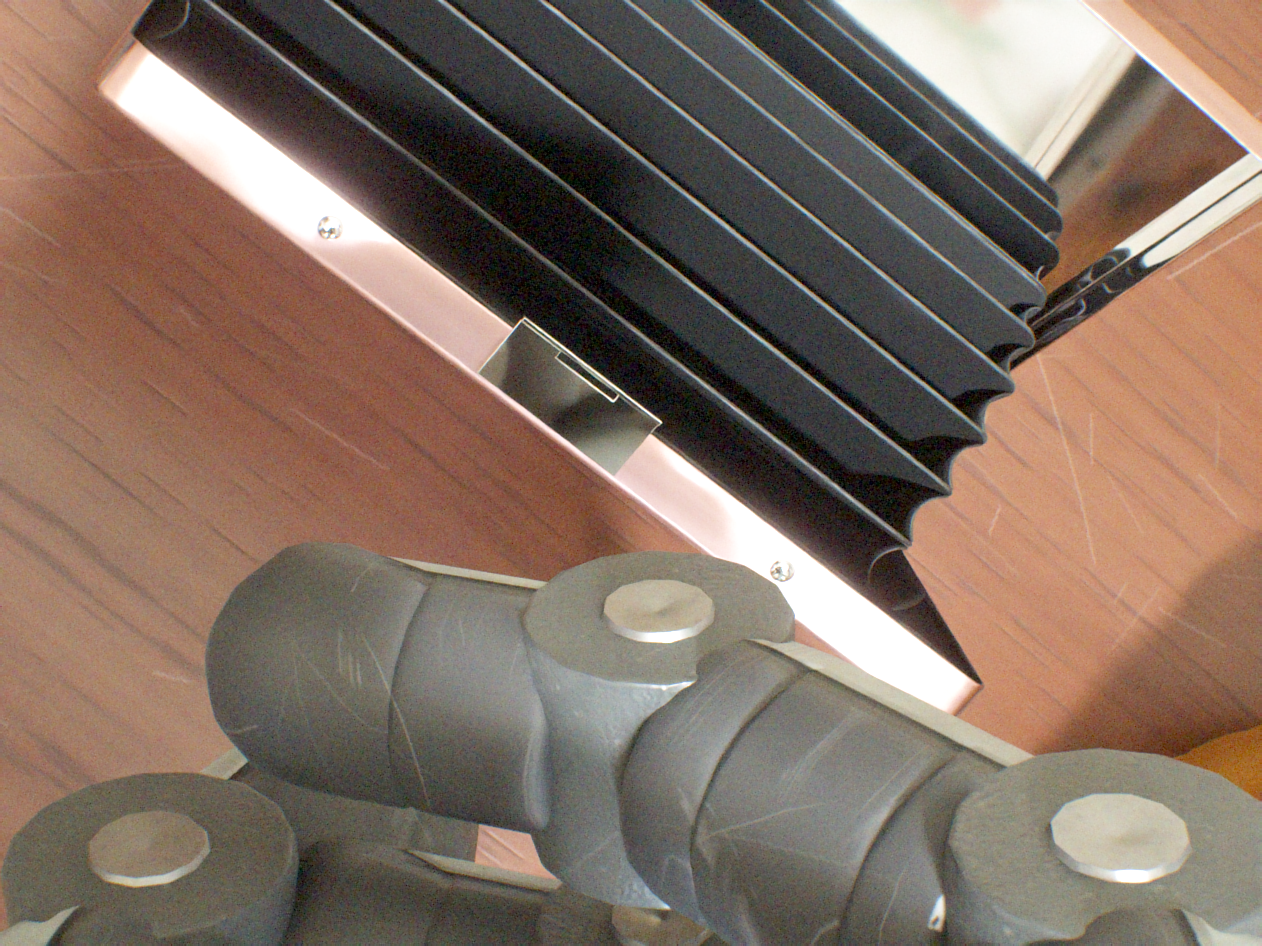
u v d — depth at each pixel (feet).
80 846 0.549
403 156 0.913
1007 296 1.012
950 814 0.433
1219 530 1.159
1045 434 1.128
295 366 1.005
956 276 0.979
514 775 0.493
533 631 0.491
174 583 0.981
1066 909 0.404
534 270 1.035
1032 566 1.121
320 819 0.568
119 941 0.516
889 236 0.977
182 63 0.895
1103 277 0.992
